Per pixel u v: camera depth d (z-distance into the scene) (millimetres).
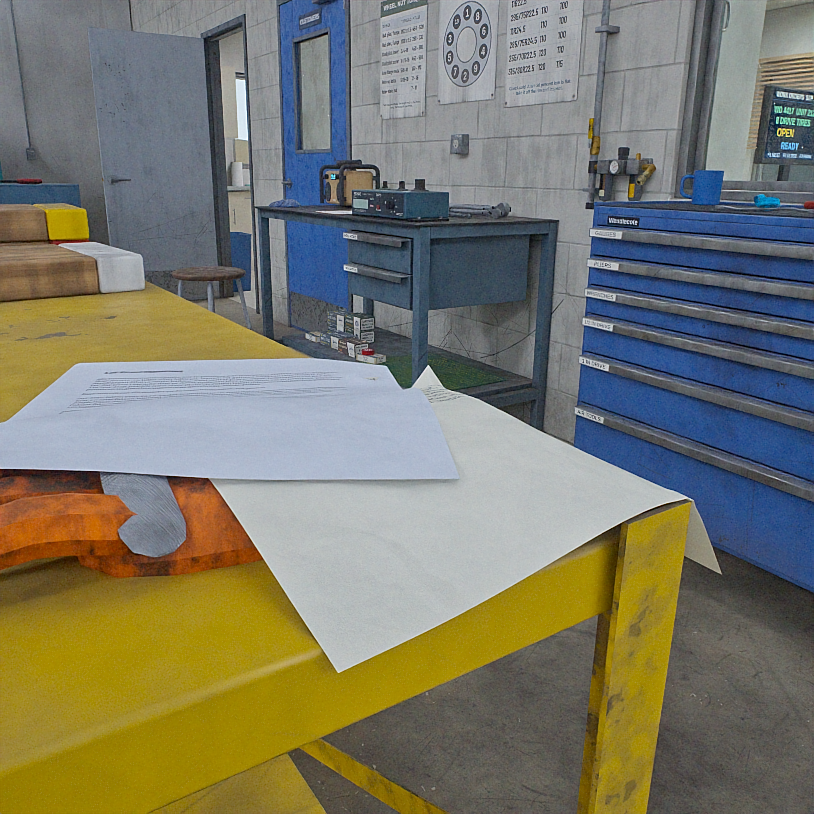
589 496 268
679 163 2440
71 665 197
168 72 5695
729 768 1373
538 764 1379
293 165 4792
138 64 5570
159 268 6052
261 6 4842
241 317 5579
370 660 216
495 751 1409
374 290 2888
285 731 205
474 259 2790
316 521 245
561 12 2723
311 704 208
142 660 199
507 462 282
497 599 241
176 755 187
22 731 173
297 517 245
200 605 225
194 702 187
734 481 1784
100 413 303
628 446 2050
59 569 244
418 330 2664
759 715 1510
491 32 3052
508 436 297
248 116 5275
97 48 5400
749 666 1662
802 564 1669
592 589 269
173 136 5838
